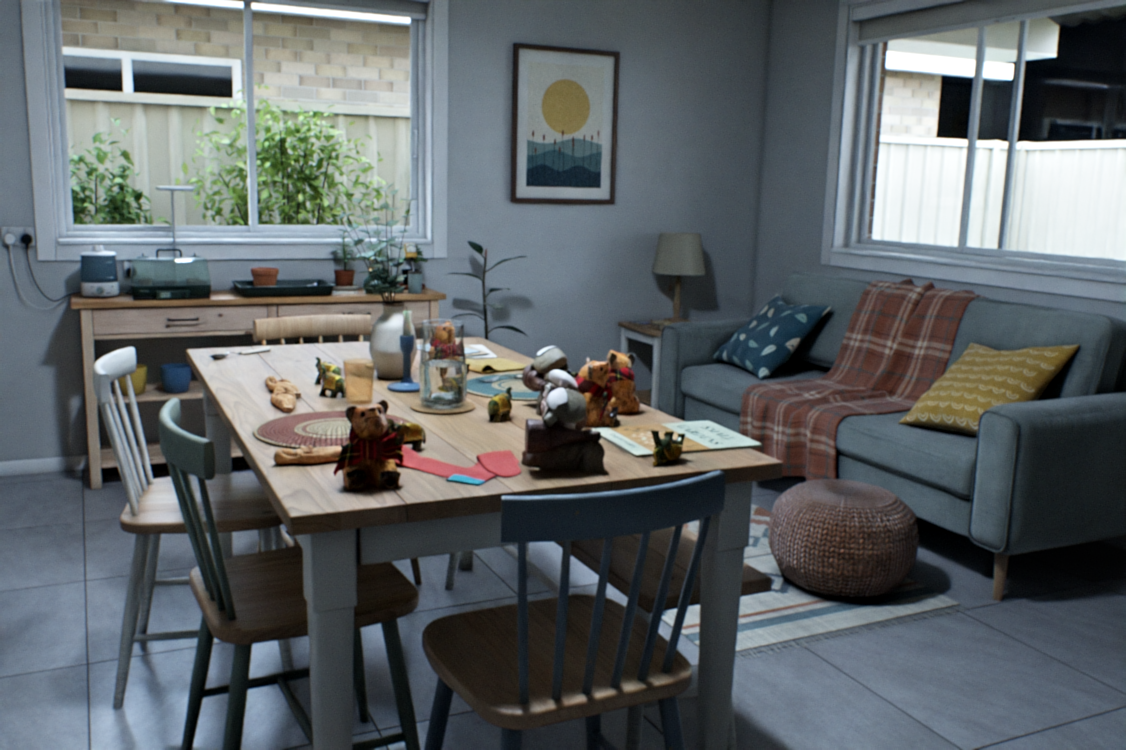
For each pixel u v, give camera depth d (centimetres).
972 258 437.6
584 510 149.0
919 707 252.8
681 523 157.5
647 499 152.8
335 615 162.3
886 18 470.6
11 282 412.2
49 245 414.6
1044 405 314.6
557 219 509.1
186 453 176.9
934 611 311.0
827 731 240.4
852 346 440.3
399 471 177.4
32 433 425.1
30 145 405.6
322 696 164.2
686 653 278.6
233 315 419.0
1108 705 256.3
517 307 508.2
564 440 178.3
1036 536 313.4
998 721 247.1
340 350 299.4
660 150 526.9
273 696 249.7
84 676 257.1
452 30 470.3
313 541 158.5
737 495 191.9
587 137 506.9
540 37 488.8
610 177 516.1
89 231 432.9
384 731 235.3
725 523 191.9
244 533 362.5
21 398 421.1
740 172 549.8
